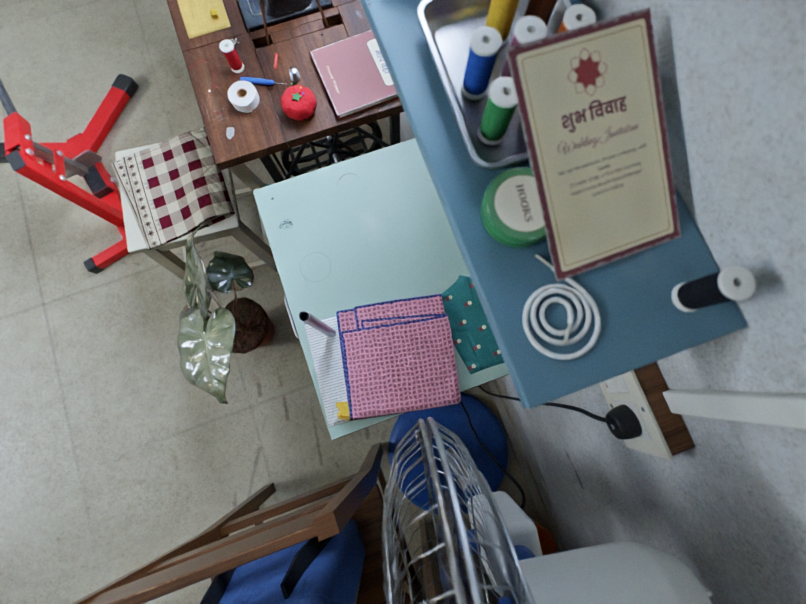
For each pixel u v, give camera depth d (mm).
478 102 378
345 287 778
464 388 746
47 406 1431
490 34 325
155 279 1514
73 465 1397
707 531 503
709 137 322
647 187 342
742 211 317
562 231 335
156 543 1355
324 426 1426
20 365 1455
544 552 1290
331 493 985
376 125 1205
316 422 1428
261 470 1398
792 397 318
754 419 359
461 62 385
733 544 463
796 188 274
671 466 530
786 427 344
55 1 1724
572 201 332
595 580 380
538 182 323
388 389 732
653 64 322
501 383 1289
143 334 1478
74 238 1540
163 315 1491
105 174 1538
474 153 347
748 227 316
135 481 1389
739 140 300
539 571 398
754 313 337
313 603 586
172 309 1495
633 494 663
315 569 702
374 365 740
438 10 384
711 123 316
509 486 1395
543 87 309
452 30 391
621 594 368
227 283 1091
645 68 321
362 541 939
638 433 499
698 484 488
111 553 1349
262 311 1333
